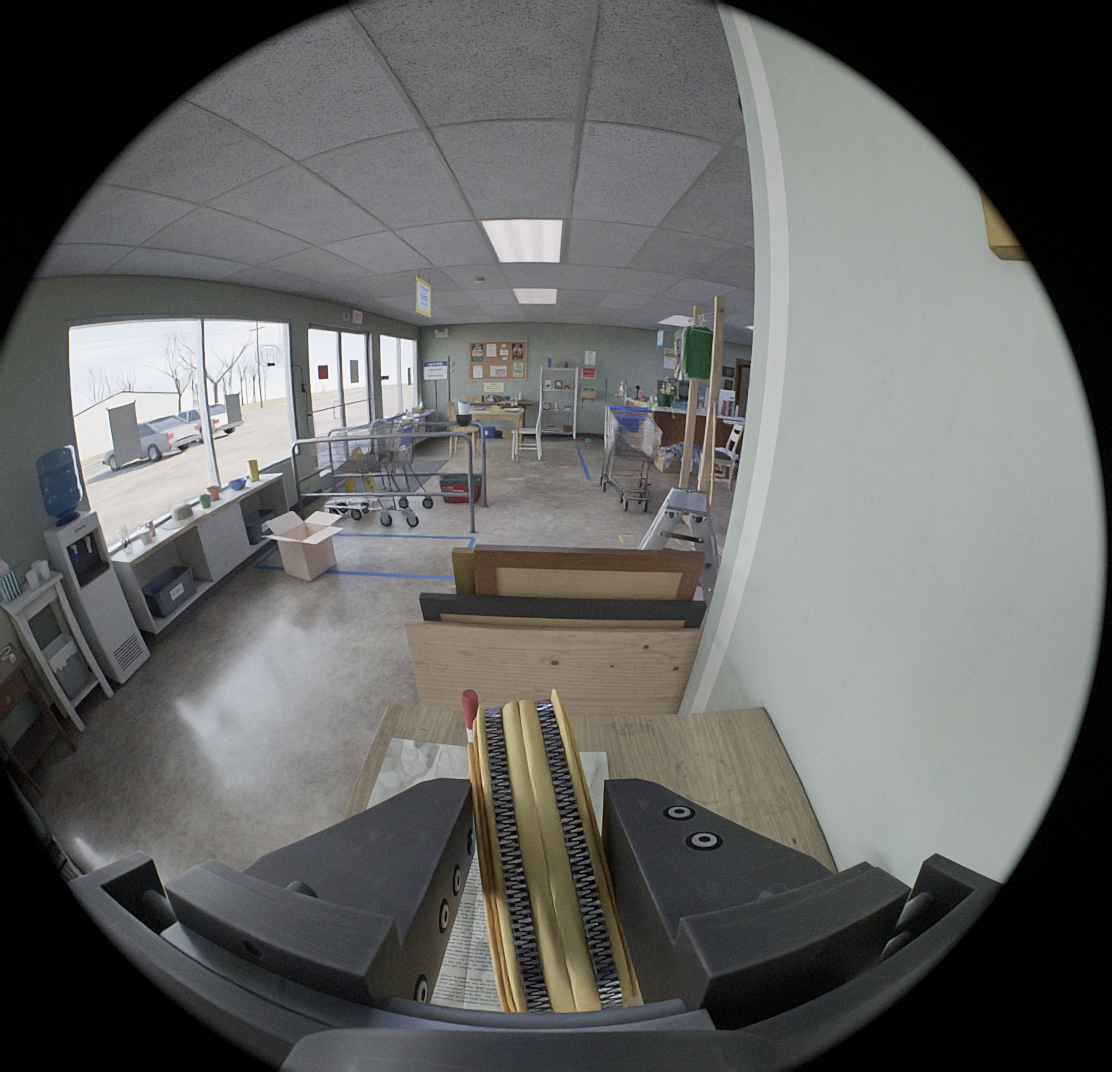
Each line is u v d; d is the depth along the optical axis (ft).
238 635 6.558
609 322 22.787
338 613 7.563
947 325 0.607
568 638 2.852
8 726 1.832
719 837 0.215
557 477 17.287
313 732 4.805
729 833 0.218
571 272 11.266
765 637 1.886
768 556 1.908
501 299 16.330
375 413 19.427
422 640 2.914
